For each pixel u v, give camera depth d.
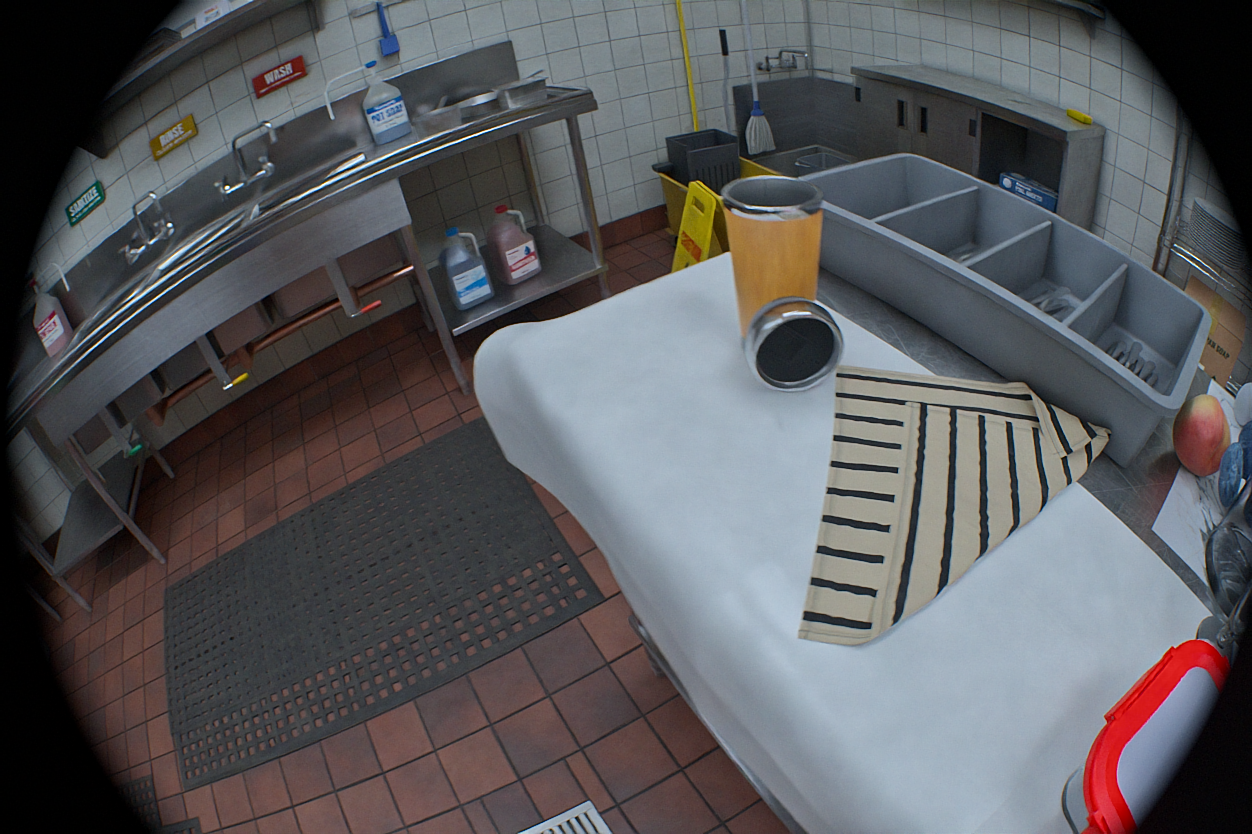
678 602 0.431
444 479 1.796
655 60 2.312
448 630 1.402
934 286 0.529
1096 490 0.389
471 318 1.954
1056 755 0.249
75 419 1.155
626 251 2.764
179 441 2.068
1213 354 1.164
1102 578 0.330
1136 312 0.498
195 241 1.602
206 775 1.044
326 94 1.689
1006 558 0.366
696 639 0.418
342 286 1.590
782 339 0.490
